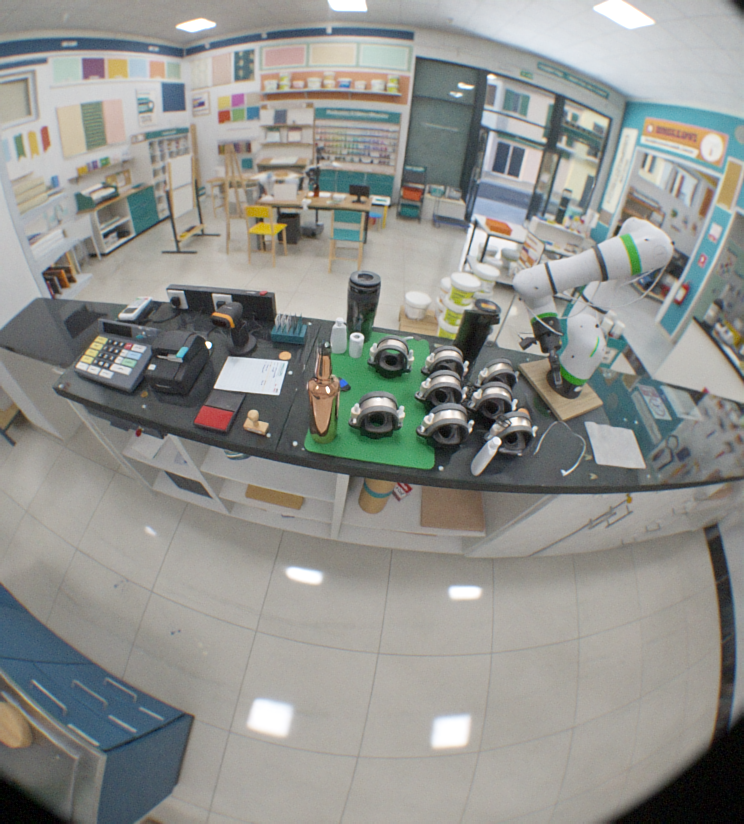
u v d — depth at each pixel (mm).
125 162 4344
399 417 767
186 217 5610
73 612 925
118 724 348
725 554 901
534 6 1674
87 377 886
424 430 778
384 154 5753
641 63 1602
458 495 1287
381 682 931
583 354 813
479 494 1287
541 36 2483
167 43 3638
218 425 795
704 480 621
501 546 1171
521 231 3451
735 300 2268
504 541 1114
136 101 3863
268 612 1182
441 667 971
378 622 1170
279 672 953
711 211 2045
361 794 425
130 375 879
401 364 933
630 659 703
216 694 815
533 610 1133
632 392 989
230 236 4636
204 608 1149
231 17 3138
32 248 1252
